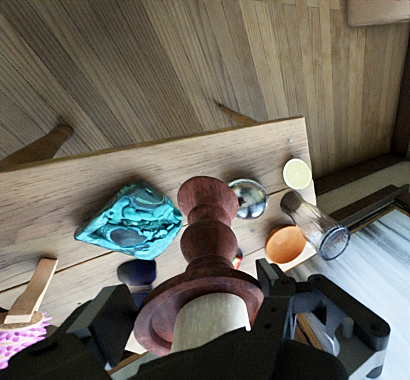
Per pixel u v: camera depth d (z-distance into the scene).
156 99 0.616
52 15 0.447
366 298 0.646
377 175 1.255
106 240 0.266
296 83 0.842
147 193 0.267
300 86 0.859
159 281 0.377
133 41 0.533
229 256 0.171
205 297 0.111
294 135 0.387
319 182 1.160
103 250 0.297
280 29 0.712
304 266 0.751
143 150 0.265
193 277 0.101
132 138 0.629
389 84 1.160
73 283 0.296
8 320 0.179
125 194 0.254
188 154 0.298
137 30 0.527
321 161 1.153
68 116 0.533
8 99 0.468
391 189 1.087
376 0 0.705
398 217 0.969
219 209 0.220
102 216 0.250
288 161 0.410
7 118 0.480
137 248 0.292
